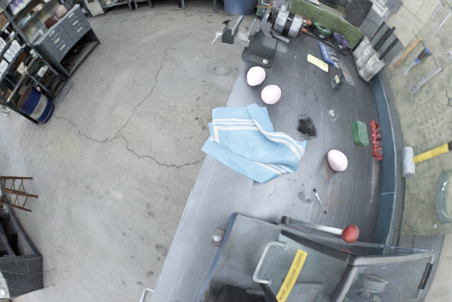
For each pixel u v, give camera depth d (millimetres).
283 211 404
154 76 1650
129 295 966
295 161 392
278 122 483
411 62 247
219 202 413
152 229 1189
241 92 514
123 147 1399
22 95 1058
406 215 238
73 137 1433
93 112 1525
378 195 403
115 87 1622
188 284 341
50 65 1380
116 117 1497
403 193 295
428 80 170
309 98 516
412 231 185
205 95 1562
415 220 190
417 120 258
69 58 1825
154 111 1510
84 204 1220
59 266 952
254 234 307
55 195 1222
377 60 427
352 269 93
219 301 233
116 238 1145
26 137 1446
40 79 1304
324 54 590
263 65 543
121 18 2232
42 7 638
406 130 320
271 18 546
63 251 1030
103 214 1205
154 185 1301
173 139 1423
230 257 292
